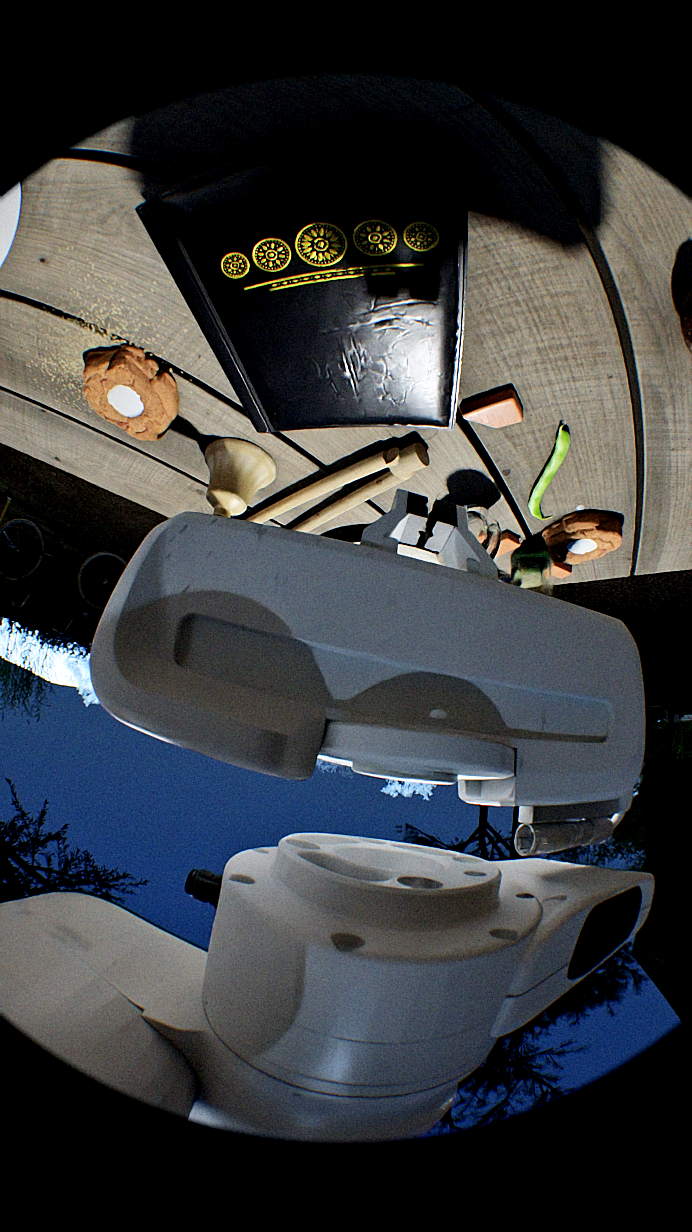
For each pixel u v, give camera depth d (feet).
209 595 0.279
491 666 0.279
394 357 0.495
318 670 0.267
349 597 0.296
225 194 0.171
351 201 0.201
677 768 10.516
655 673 15.971
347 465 0.966
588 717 0.270
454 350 0.459
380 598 0.300
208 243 0.262
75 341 0.450
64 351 0.468
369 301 0.383
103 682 0.201
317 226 0.248
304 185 0.172
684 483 0.576
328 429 0.822
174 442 0.910
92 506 6.227
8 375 0.456
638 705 0.272
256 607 0.280
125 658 0.219
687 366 0.275
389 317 0.410
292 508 1.269
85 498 5.809
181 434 0.872
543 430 0.652
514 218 0.195
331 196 0.193
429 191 0.167
